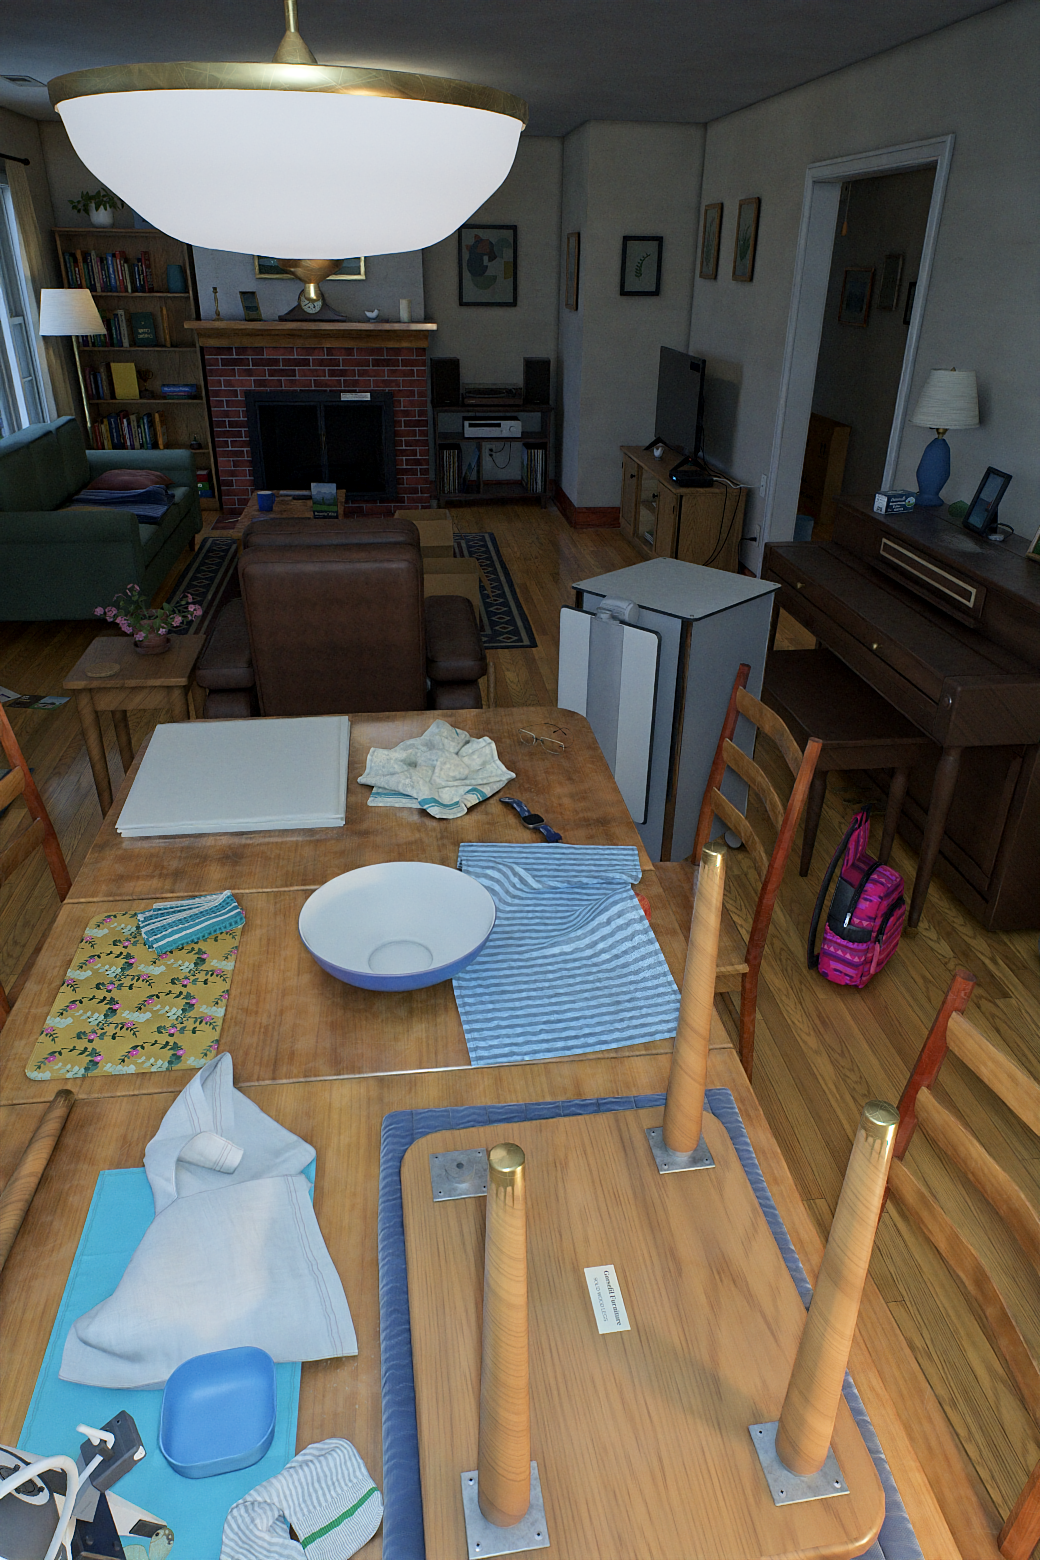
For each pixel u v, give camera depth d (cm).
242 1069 133.1
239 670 299.3
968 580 286.9
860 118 421.3
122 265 676.0
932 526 327.8
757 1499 82.5
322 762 207.6
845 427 710.9
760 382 547.9
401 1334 97.0
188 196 84.0
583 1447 85.9
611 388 680.7
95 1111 126.0
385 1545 81.8
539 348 758.1
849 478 729.1
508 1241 64.7
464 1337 94.4
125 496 551.0
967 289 350.0
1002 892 280.8
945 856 309.3
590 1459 85.0
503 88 500.8
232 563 623.5
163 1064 133.1
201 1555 83.2
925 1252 197.0
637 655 269.4
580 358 674.1
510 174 703.5
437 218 91.3
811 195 470.8
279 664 283.8
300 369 698.6
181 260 698.5
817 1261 108.5
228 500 732.7
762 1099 232.3
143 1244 104.4
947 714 254.2
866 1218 69.4
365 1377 96.6
